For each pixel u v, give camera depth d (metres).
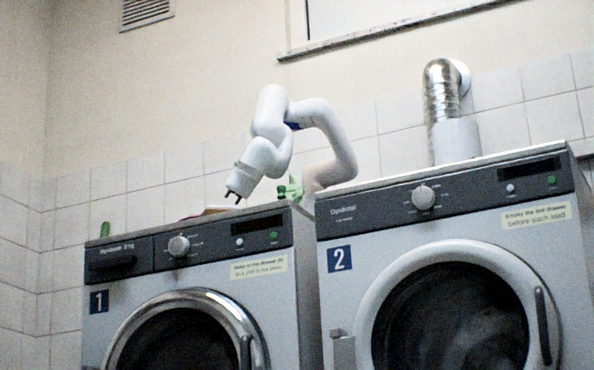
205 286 2.361
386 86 3.069
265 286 2.293
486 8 3.009
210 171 3.237
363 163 3.008
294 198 2.445
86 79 3.617
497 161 2.149
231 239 2.368
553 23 2.898
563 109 2.791
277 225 2.327
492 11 2.997
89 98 3.580
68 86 3.645
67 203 3.453
